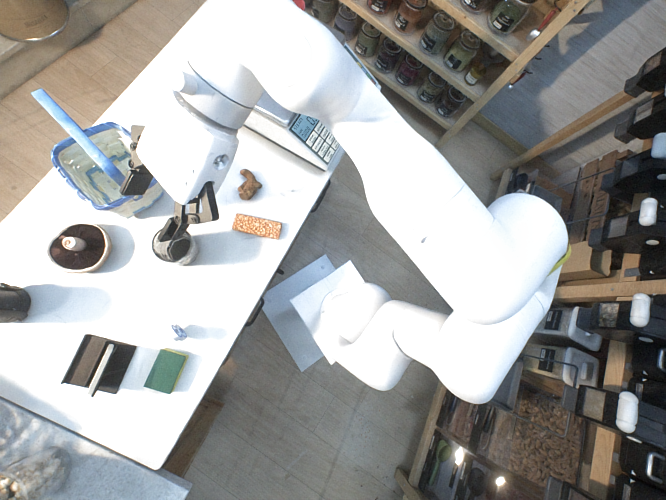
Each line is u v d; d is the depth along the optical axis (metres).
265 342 1.499
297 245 1.634
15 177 1.464
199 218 0.366
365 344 0.507
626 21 1.262
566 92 1.586
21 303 0.633
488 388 0.324
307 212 0.815
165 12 1.801
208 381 0.686
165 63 0.837
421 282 1.714
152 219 0.741
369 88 0.344
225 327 0.717
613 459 0.718
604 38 1.341
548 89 1.623
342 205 1.731
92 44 1.678
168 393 0.647
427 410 1.565
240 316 0.728
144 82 0.814
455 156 1.945
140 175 0.393
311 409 1.469
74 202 0.718
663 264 0.775
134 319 0.687
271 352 1.494
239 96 0.306
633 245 0.818
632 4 1.215
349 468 1.442
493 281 0.257
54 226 0.700
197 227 0.756
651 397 0.678
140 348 0.676
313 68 0.242
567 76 1.528
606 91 1.487
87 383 0.637
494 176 1.909
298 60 0.241
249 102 0.320
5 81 1.497
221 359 0.700
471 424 1.369
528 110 1.771
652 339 0.683
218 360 0.699
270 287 1.561
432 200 0.256
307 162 0.829
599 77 1.459
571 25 1.368
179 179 0.345
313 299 0.895
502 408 0.971
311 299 0.894
